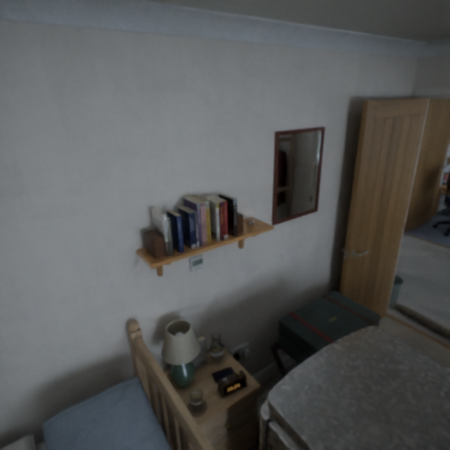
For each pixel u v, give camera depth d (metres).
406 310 3.121
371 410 1.149
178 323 1.680
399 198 2.576
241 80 1.571
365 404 1.172
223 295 1.939
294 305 2.412
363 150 2.053
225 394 1.638
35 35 1.063
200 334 1.923
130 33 1.226
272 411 1.191
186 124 1.471
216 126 1.565
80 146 1.241
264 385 2.428
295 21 1.521
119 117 1.292
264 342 2.327
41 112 1.135
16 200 1.170
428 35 1.980
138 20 1.206
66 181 1.248
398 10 1.367
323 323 2.013
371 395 1.206
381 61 2.160
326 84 1.920
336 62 1.915
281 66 1.687
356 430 1.082
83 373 1.540
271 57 1.634
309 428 1.093
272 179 1.892
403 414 1.131
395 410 1.146
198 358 1.805
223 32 1.422
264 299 2.181
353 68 2.018
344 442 1.046
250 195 1.828
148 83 1.319
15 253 1.219
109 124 1.278
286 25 1.542
